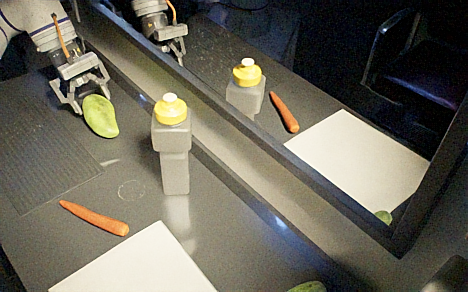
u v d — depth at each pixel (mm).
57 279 812
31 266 829
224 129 941
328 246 831
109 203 943
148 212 931
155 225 899
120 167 1019
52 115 1132
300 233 850
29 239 871
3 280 1740
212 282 822
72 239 875
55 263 835
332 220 785
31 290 795
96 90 1209
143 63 1112
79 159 1025
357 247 763
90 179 984
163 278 812
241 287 817
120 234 869
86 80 1095
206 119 984
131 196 960
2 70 2741
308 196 809
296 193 836
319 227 827
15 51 2171
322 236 832
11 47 2204
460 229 575
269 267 850
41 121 1113
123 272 817
